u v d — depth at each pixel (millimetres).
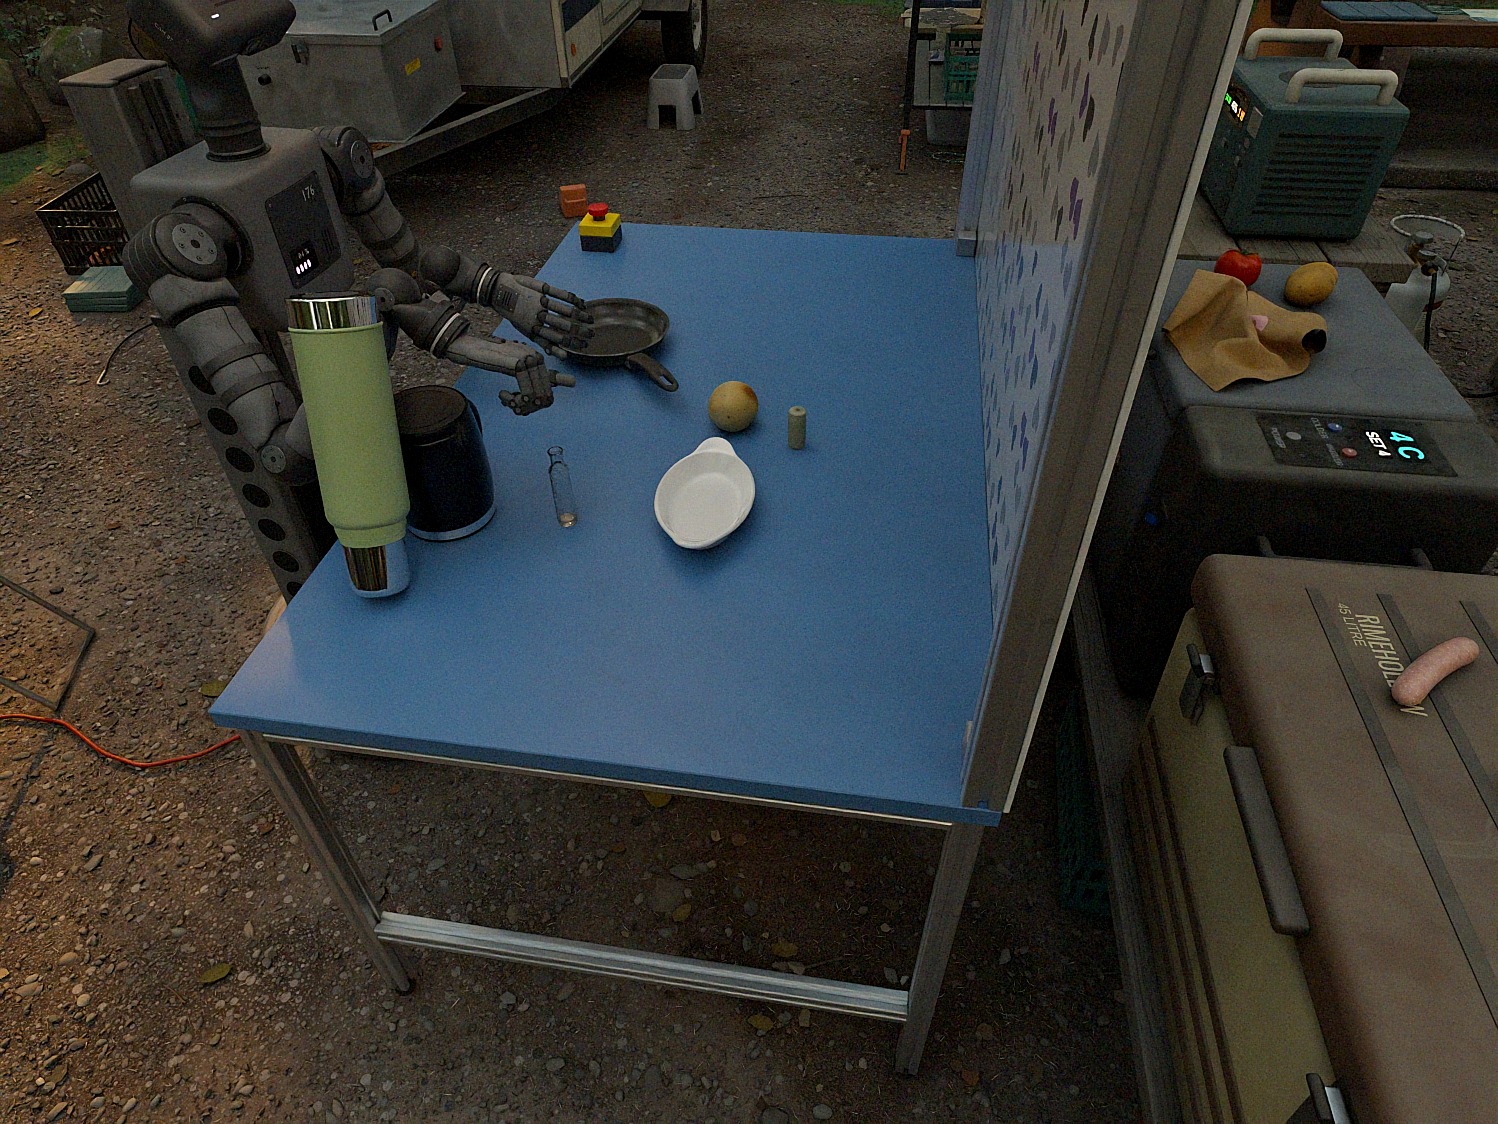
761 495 1286
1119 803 1263
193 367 1432
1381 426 1172
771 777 940
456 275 1418
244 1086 1387
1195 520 1168
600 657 1065
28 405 2822
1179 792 1045
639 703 1014
